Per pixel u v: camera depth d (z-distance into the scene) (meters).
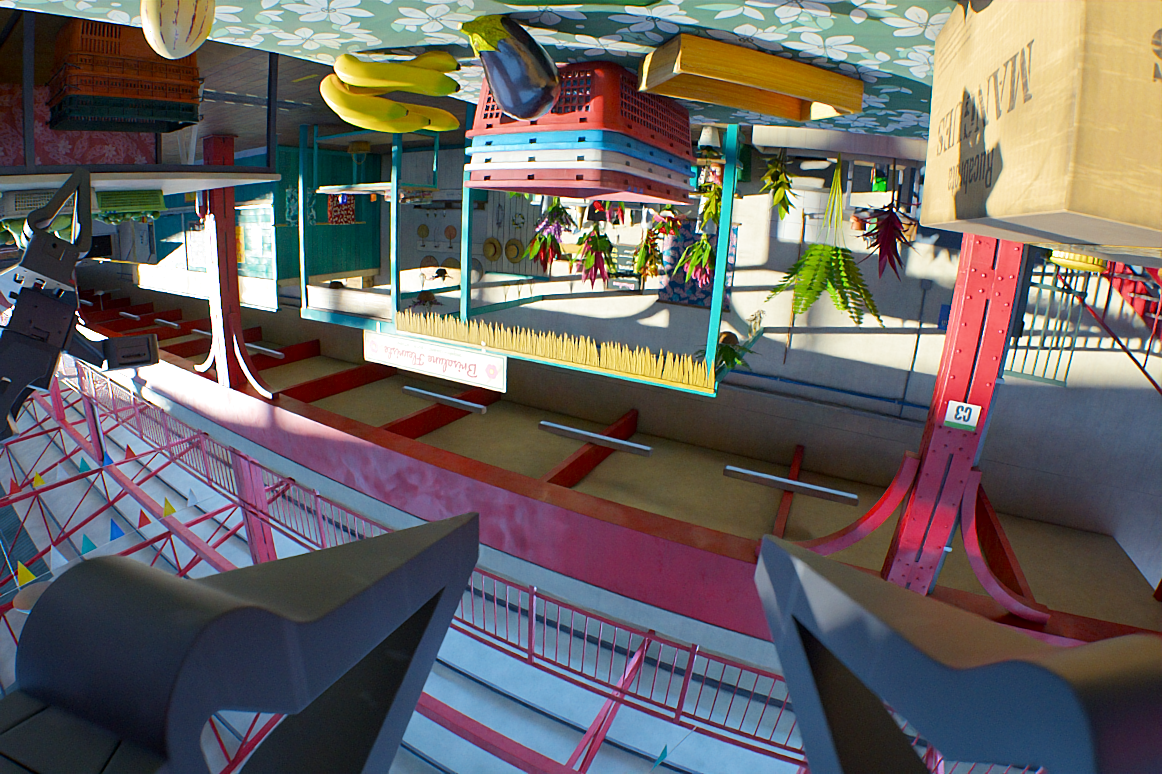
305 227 5.804
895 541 3.331
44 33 1.522
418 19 0.594
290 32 0.604
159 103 1.829
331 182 7.986
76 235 0.330
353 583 0.063
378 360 5.647
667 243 6.885
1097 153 0.193
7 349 0.278
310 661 0.051
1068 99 0.197
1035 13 0.223
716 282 3.813
